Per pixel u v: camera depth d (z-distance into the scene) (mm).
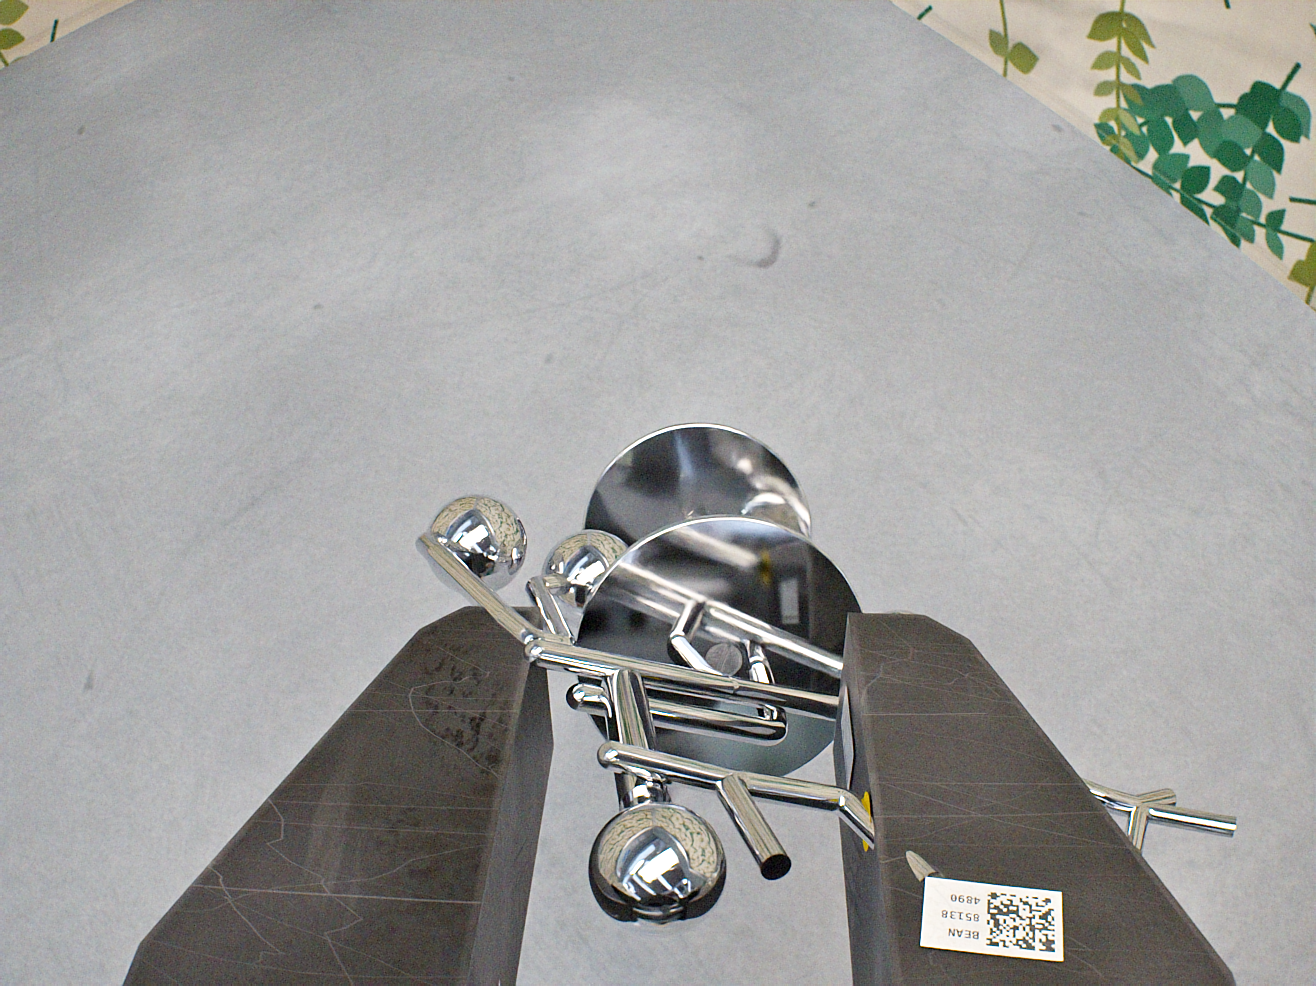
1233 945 322
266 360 450
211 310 466
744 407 436
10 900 328
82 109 548
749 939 329
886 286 471
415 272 476
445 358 450
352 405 437
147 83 558
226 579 395
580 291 469
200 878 111
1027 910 107
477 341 454
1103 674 375
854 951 128
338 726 131
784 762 172
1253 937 323
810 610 166
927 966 102
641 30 570
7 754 356
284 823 118
